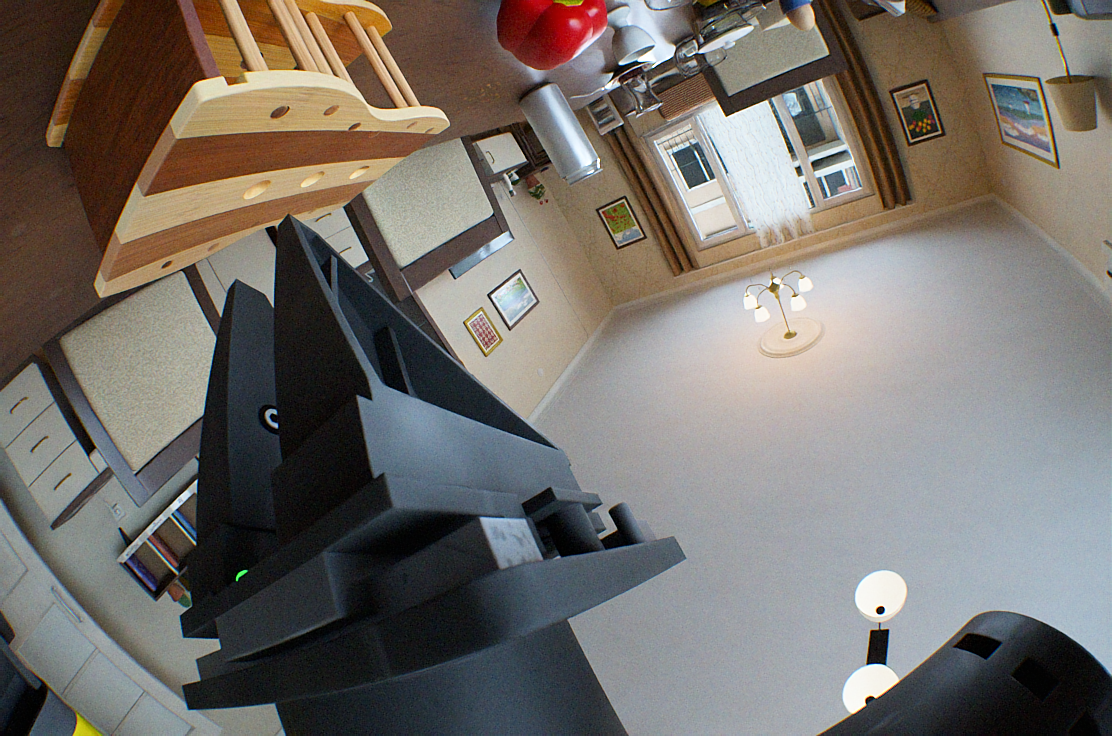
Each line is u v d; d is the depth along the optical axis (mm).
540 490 83
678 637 1614
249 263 2188
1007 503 1116
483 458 72
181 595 1499
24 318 133
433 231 859
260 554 64
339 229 2683
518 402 4204
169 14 63
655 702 1365
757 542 1854
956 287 2407
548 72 517
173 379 615
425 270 848
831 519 1710
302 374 66
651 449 2981
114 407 484
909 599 1140
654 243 5177
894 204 3494
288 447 61
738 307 4165
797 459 2162
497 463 75
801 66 896
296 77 93
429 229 851
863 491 1721
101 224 94
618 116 4208
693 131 4221
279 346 73
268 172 132
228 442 73
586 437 3567
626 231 5250
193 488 1737
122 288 109
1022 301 1832
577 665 60
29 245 103
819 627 1295
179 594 1492
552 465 97
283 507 52
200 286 707
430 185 858
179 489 1809
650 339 4615
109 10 56
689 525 2195
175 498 1772
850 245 3940
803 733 944
